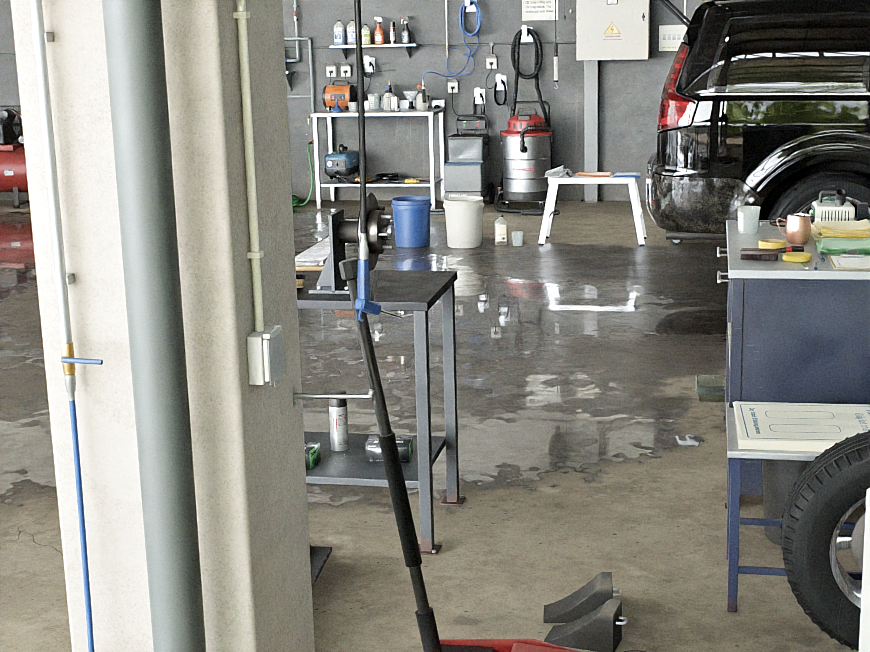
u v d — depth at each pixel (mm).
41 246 2594
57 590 4276
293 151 12846
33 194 2573
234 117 2525
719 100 7767
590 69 12035
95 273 2585
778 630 3877
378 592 4199
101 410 2649
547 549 4496
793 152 7702
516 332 7489
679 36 11859
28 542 4673
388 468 3396
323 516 4842
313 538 4642
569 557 4427
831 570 3652
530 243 10270
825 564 3647
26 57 2512
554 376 6584
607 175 10034
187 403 2515
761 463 4763
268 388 2752
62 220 2573
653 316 7784
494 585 4228
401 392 6378
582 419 5891
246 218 2601
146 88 2346
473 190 11940
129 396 2630
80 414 2660
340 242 4491
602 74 12123
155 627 2586
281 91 2796
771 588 4154
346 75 12539
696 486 5043
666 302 8136
